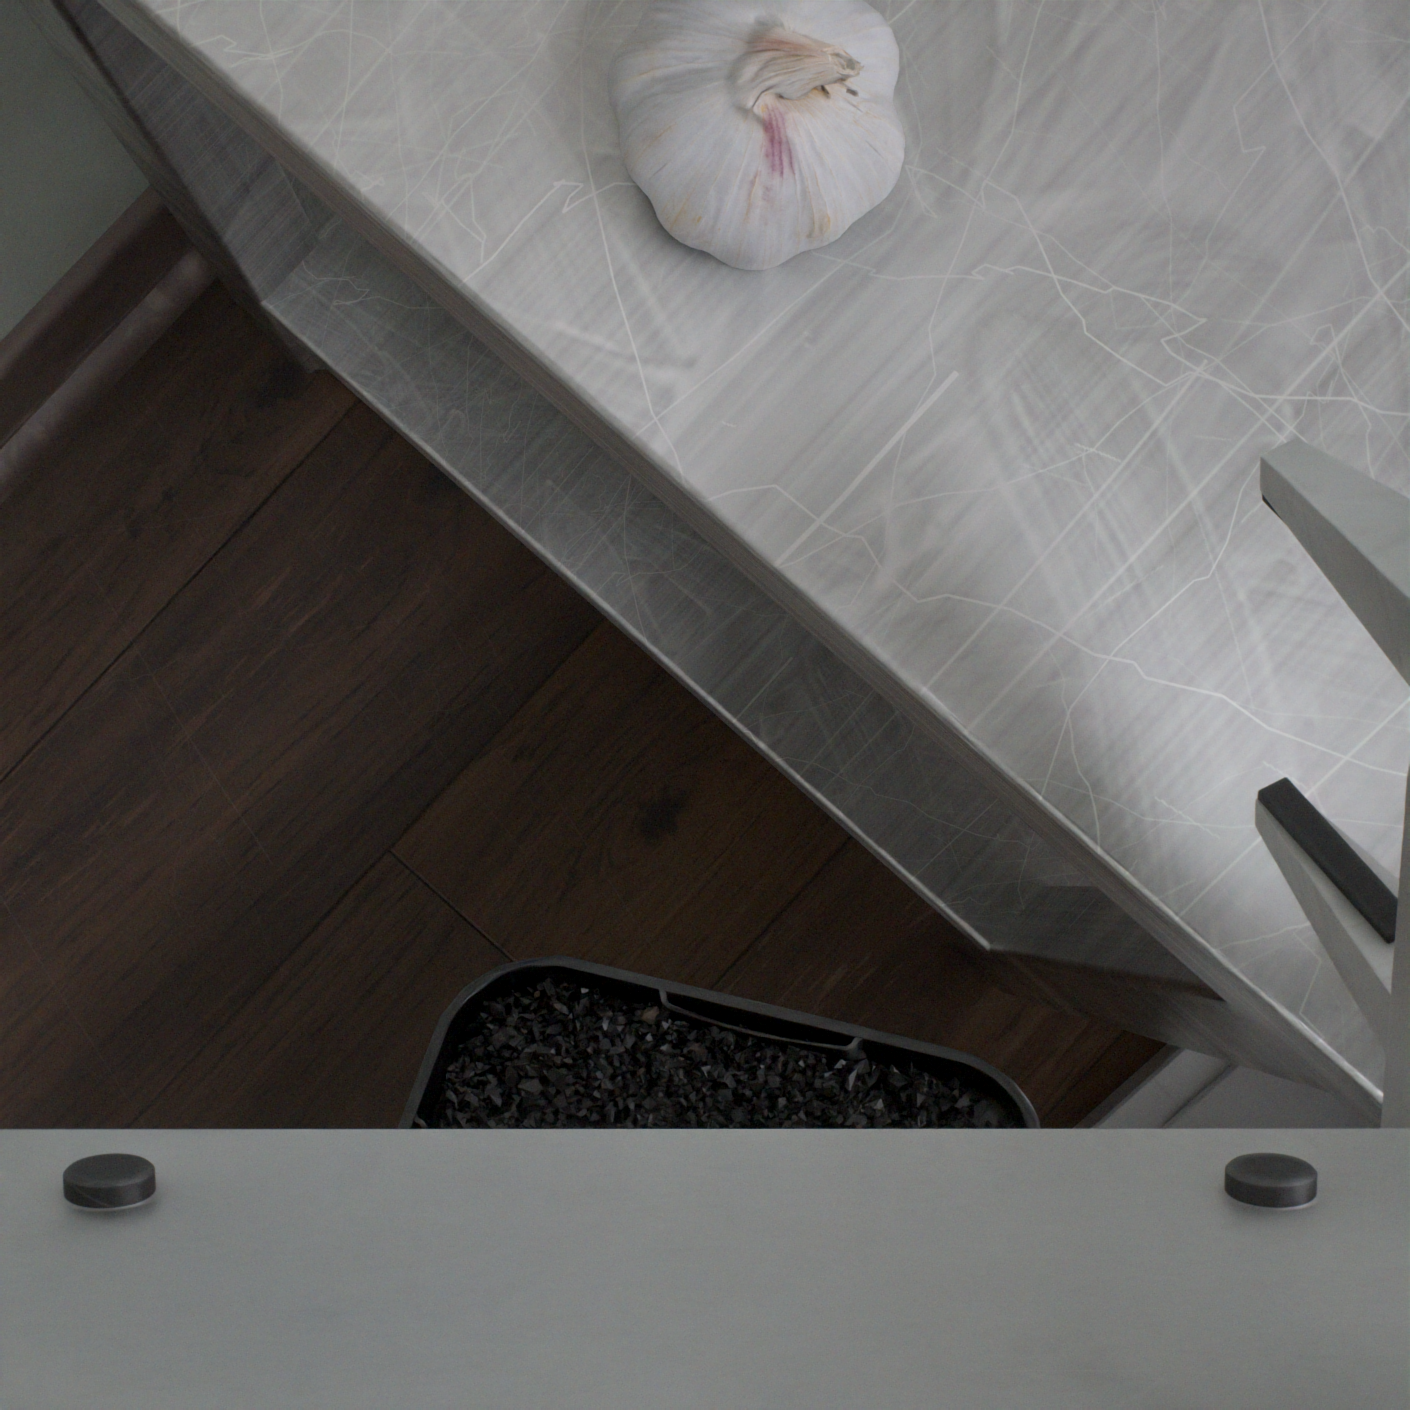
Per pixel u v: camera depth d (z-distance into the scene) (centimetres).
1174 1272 18.7
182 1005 137.7
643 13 53.4
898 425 53.0
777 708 118.7
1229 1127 122.8
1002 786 54.6
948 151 53.3
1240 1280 18.6
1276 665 52.7
